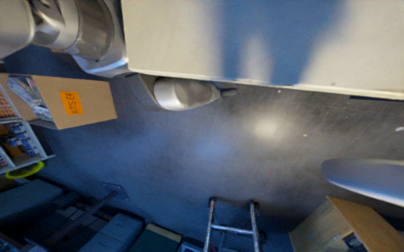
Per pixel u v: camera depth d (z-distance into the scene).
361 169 0.057
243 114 0.887
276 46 0.083
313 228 0.995
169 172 1.393
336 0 0.068
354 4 0.066
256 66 0.090
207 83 0.320
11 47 0.089
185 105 0.250
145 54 0.110
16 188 2.280
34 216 2.164
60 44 0.128
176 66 0.107
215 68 0.099
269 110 0.827
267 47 0.084
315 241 0.943
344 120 0.734
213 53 0.095
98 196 2.245
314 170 0.914
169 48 0.102
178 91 0.229
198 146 1.122
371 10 0.066
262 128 0.891
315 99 0.731
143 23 0.100
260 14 0.078
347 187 0.061
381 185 0.051
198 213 1.576
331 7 0.069
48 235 2.054
